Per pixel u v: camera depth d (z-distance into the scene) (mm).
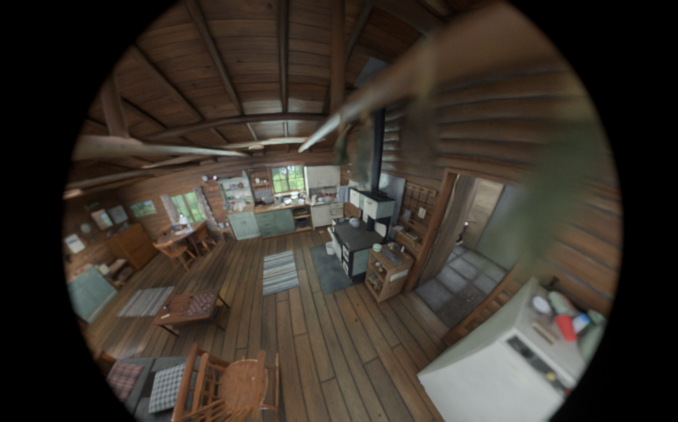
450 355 818
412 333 1477
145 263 2101
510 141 575
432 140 196
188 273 2169
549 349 217
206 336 1256
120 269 1559
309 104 1688
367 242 2031
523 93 393
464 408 468
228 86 941
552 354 199
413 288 2125
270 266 2585
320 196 3878
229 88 970
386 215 1828
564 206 56
